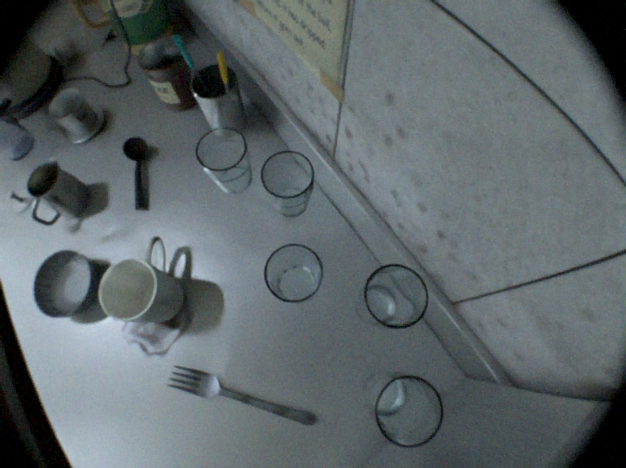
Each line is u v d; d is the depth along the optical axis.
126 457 0.385
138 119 0.557
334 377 0.416
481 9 0.141
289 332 0.436
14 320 0.444
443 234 0.301
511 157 0.182
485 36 0.149
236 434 0.396
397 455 0.340
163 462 0.384
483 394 0.335
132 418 0.402
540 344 0.254
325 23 0.259
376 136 0.304
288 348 0.429
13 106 0.545
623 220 0.135
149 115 0.559
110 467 0.380
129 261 0.376
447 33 0.168
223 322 0.442
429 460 0.289
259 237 0.480
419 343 0.427
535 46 0.129
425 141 0.246
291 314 0.443
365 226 0.430
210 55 0.602
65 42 0.582
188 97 0.535
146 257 0.406
